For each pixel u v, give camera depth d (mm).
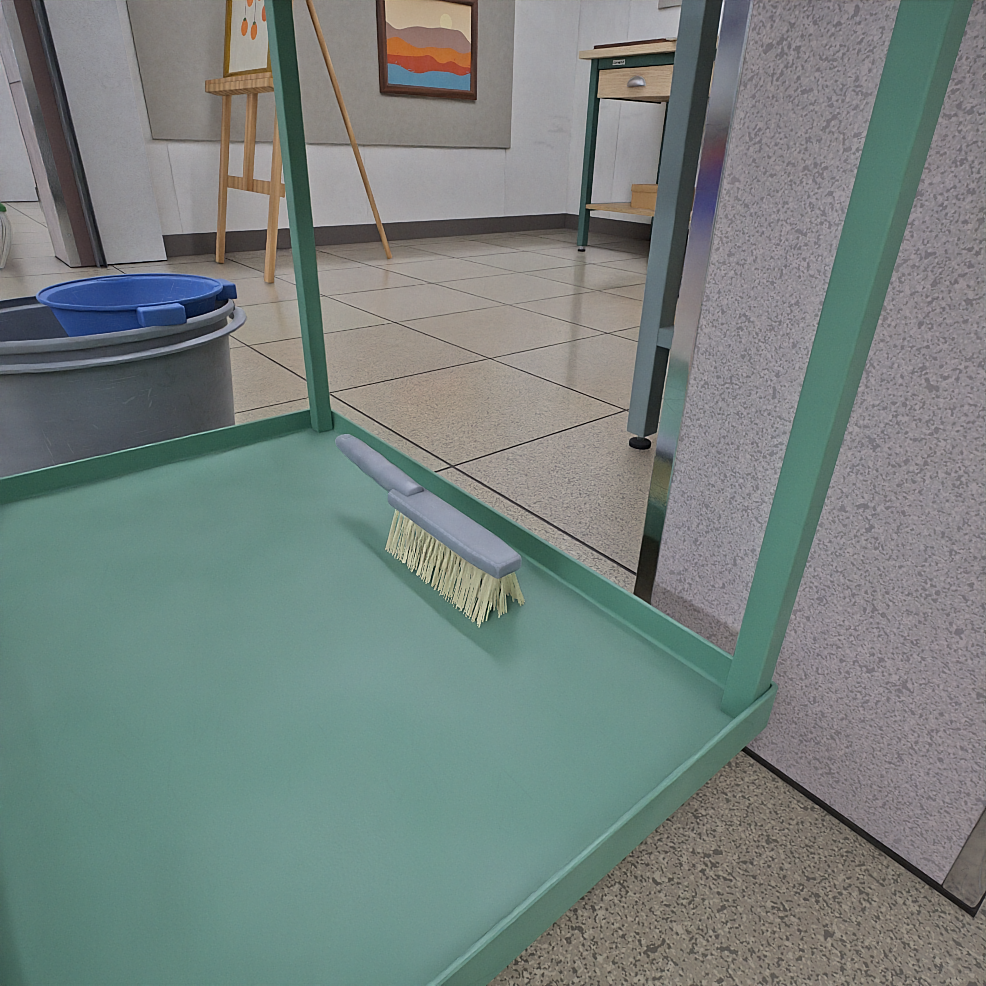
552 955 437
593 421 1288
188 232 2852
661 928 455
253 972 315
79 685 475
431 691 479
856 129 388
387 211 3408
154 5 2482
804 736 537
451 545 557
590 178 3171
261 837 376
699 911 465
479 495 1004
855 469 445
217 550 633
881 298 329
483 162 3666
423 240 3529
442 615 556
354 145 2654
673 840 513
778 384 470
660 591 616
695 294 498
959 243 365
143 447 772
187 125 2693
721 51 433
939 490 408
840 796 527
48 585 578
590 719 460
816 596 494
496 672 498
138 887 349
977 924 463
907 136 289
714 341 499
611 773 421
